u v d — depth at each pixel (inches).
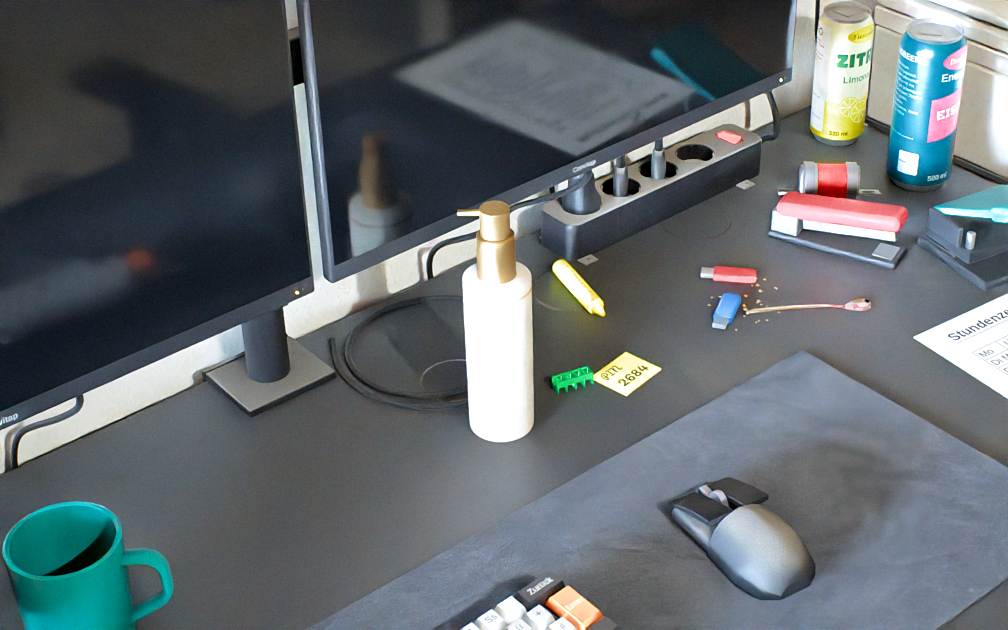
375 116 51.95
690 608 49.23
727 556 49.97
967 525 51.91
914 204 68.18
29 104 44.13
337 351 60.39
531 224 68.77
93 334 48.47
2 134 43.98
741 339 60.65
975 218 65.32
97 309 48.20
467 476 54.66
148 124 46.75
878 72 75.30
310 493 54.15
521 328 53.90
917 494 53.17
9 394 47.45
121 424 57.42
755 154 69.76
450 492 54.02
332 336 61.46
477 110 54.63
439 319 62.20
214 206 49.38
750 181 69.95
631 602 49.49
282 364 58.54
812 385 58.06
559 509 53.02
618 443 55.88
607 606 49.38
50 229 46.10
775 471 54.29
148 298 49.21
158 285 49.25
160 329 49.96
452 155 54.74
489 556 51.30
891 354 59.65
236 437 56.67
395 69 51.69
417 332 61.54
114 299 48.44
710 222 67.42
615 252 65.74
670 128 61.27
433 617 49.19
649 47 58.71
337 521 52.99
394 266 64.74
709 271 63.98
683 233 66.78
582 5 55.75
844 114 71.26
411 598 49.87
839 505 52.83
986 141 71.97
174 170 47.94
